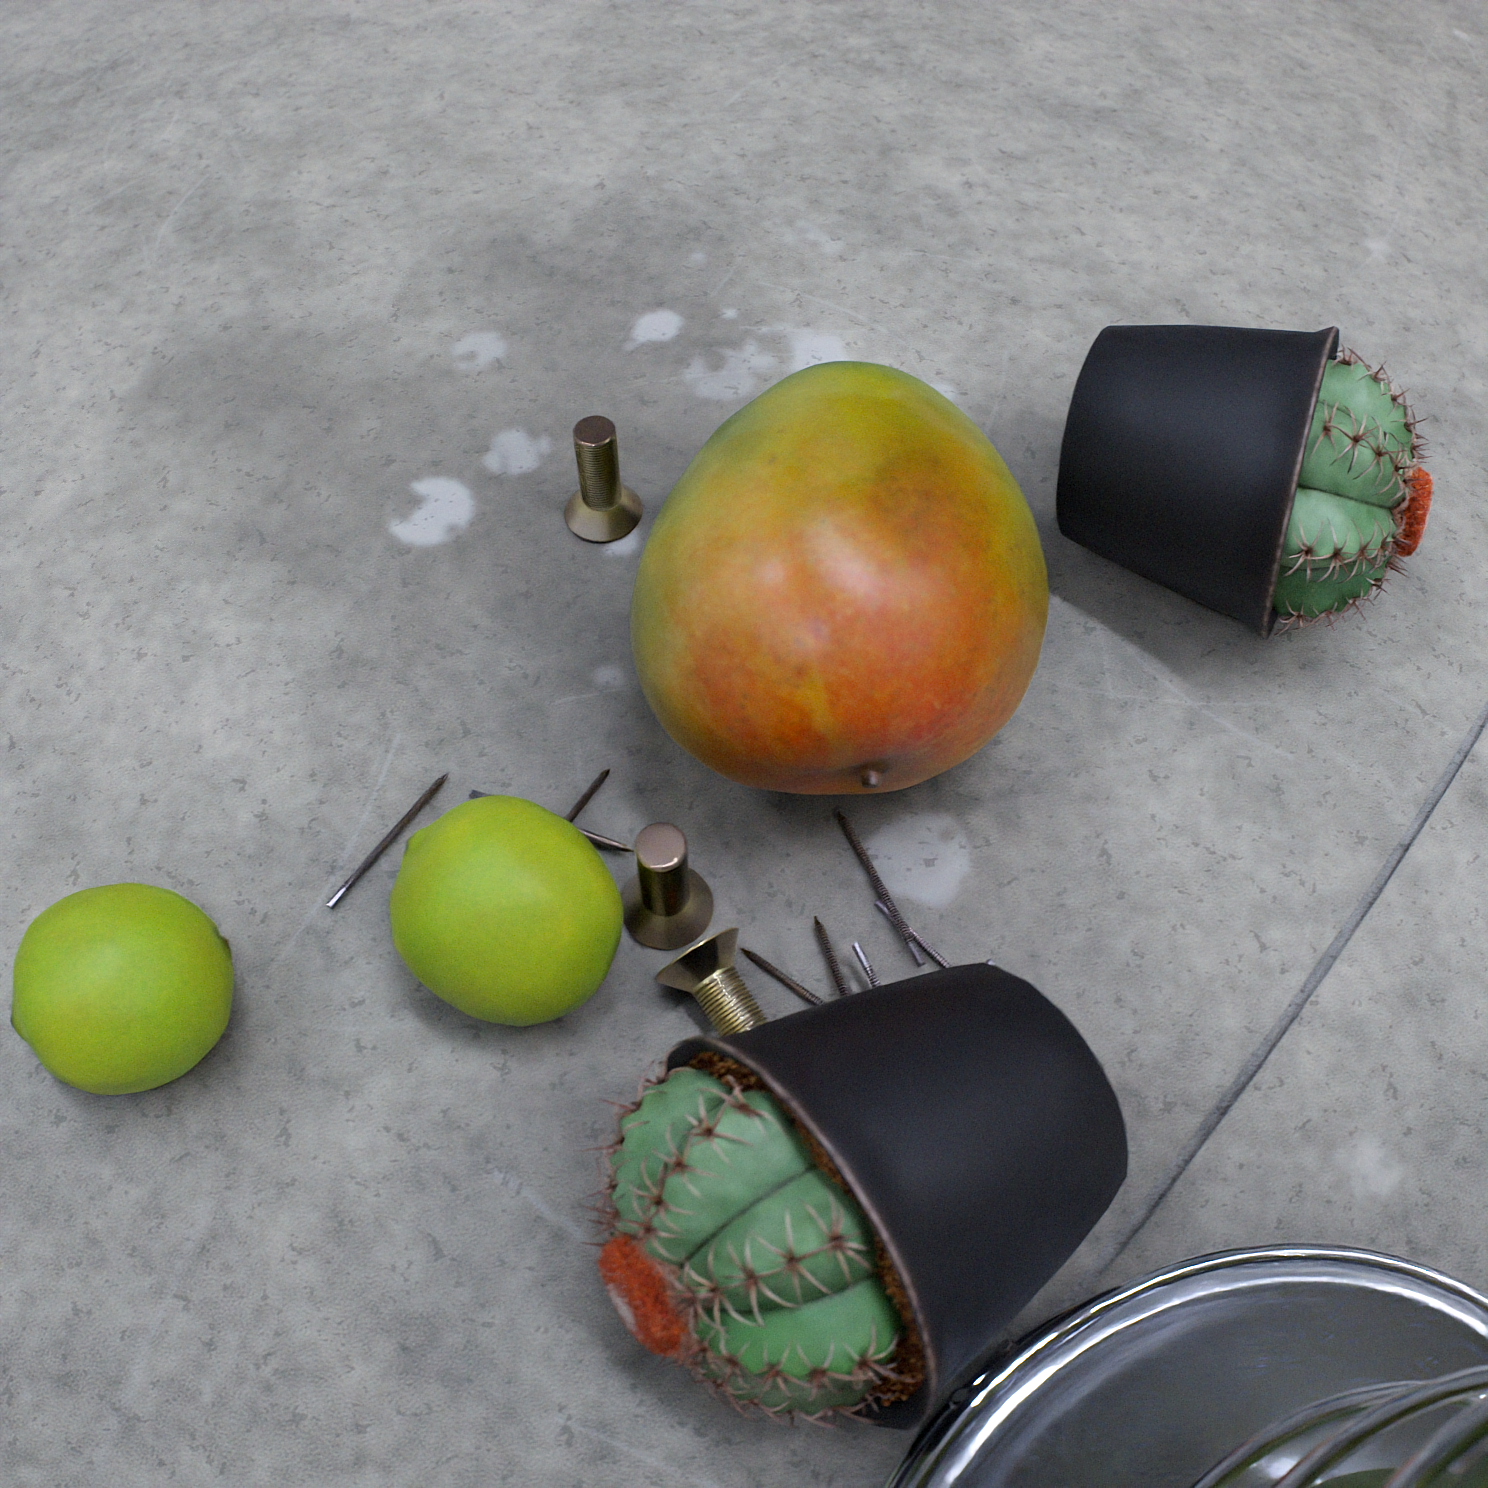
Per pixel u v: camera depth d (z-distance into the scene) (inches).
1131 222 24.32
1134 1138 16.00
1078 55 27.31
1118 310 23.03
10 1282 14.86
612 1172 12.81
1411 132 26.61
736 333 22.54
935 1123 12.06
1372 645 19.58
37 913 17.31
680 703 15.43
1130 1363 13.57
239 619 19.66
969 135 25.56
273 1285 15.04
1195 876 17.72
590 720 18.83
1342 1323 13.65
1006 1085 12.59
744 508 14.96
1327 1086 16.27
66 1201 15.41
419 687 19.08
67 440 21.55
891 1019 13.12
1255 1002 16.84
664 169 24.84
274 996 16.83
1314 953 17.16
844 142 25.34
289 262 23.64
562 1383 14.59
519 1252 15.33
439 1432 14.26
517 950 14.80
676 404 21.72
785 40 27.27
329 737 18.68
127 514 20.70
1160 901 17.54
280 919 17.35
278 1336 14.74
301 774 18.39
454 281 23.25
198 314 23.00
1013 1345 13.95
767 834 18.00
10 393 22.18
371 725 18.78
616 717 18.85
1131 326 18.33
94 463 21.26
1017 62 27.05
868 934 17.33
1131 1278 13.60
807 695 14.69
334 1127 16.02
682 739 15.94
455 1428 14.29
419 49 27.25
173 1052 14.78
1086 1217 12.96
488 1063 16.46
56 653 19.39
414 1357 14.69
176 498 20.84
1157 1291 13.50
